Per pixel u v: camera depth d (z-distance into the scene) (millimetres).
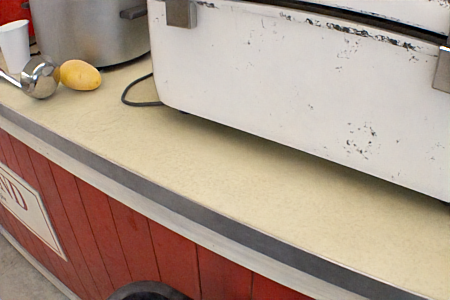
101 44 694
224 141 533
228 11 415
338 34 359
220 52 451
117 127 565
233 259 492
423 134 358
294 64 405
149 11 490
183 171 477
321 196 438
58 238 947
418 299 321
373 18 342
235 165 488
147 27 751
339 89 390
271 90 439
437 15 288
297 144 461
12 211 1129
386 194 438
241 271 519
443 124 339
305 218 409
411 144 371
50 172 740
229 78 464
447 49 290
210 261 550
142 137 541
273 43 406
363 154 412
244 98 466
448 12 281
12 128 733
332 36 364
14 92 686
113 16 673
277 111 449
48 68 609
